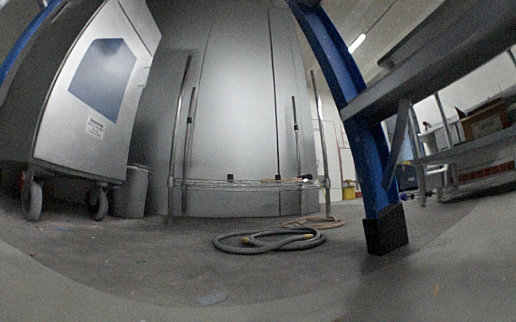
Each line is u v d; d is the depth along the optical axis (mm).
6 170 436
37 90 236
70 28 303
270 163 1261
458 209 374
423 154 5286
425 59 132
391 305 101
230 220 949
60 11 397
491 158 1217
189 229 605
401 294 112
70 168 314
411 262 176
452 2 312
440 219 346
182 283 185
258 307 142
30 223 184
